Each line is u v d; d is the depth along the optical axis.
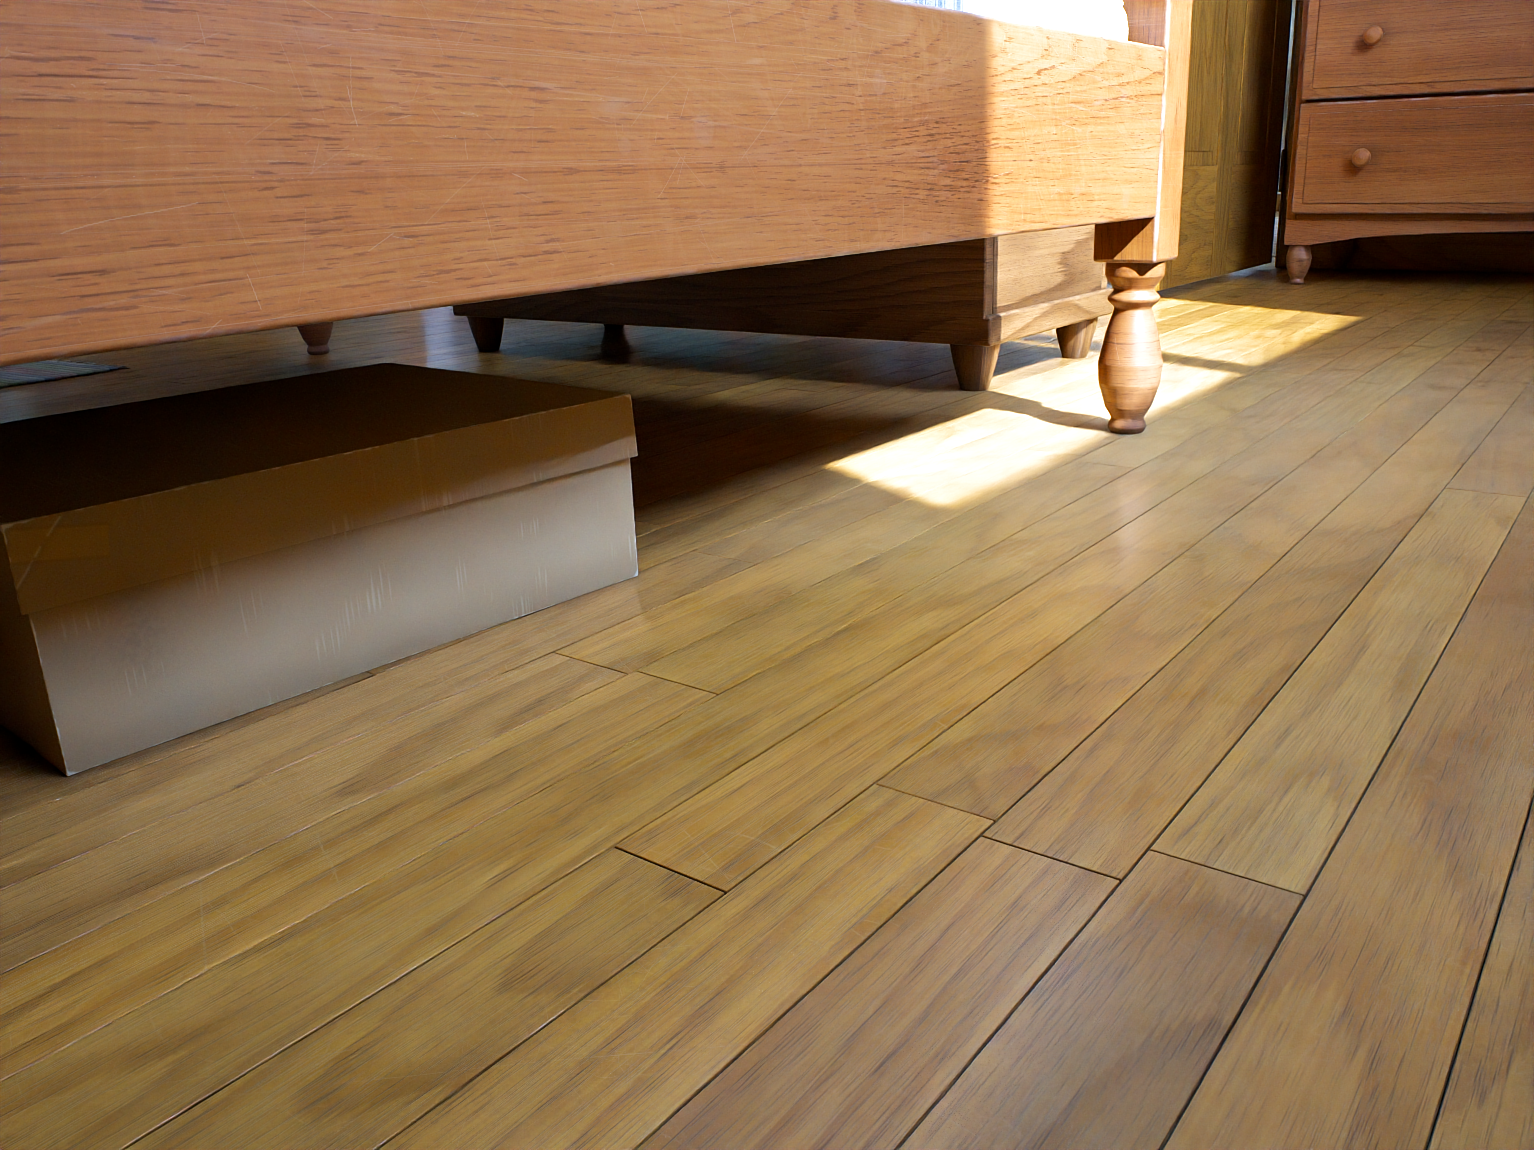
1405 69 2.229
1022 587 0.741
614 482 0.757
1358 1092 0.330
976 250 1.327
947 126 0.754
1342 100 2.328
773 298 1.509
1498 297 2.164
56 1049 0.364
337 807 0.505
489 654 0.665
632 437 0.758
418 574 0.660
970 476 1.013
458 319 2.369
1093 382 1.431
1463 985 0.371
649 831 0.478
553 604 0.737
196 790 0.523
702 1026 0.367
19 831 0.493
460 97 0.464
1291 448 1.073
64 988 0.393
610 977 0.392
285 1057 0.359
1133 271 1.090
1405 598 0.699
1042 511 0.903
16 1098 0.344
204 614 0.573
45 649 0.522
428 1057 0.357
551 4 0.492
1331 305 2.112
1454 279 2.502
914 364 1.609
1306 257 2.454
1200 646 0.641
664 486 1.015
